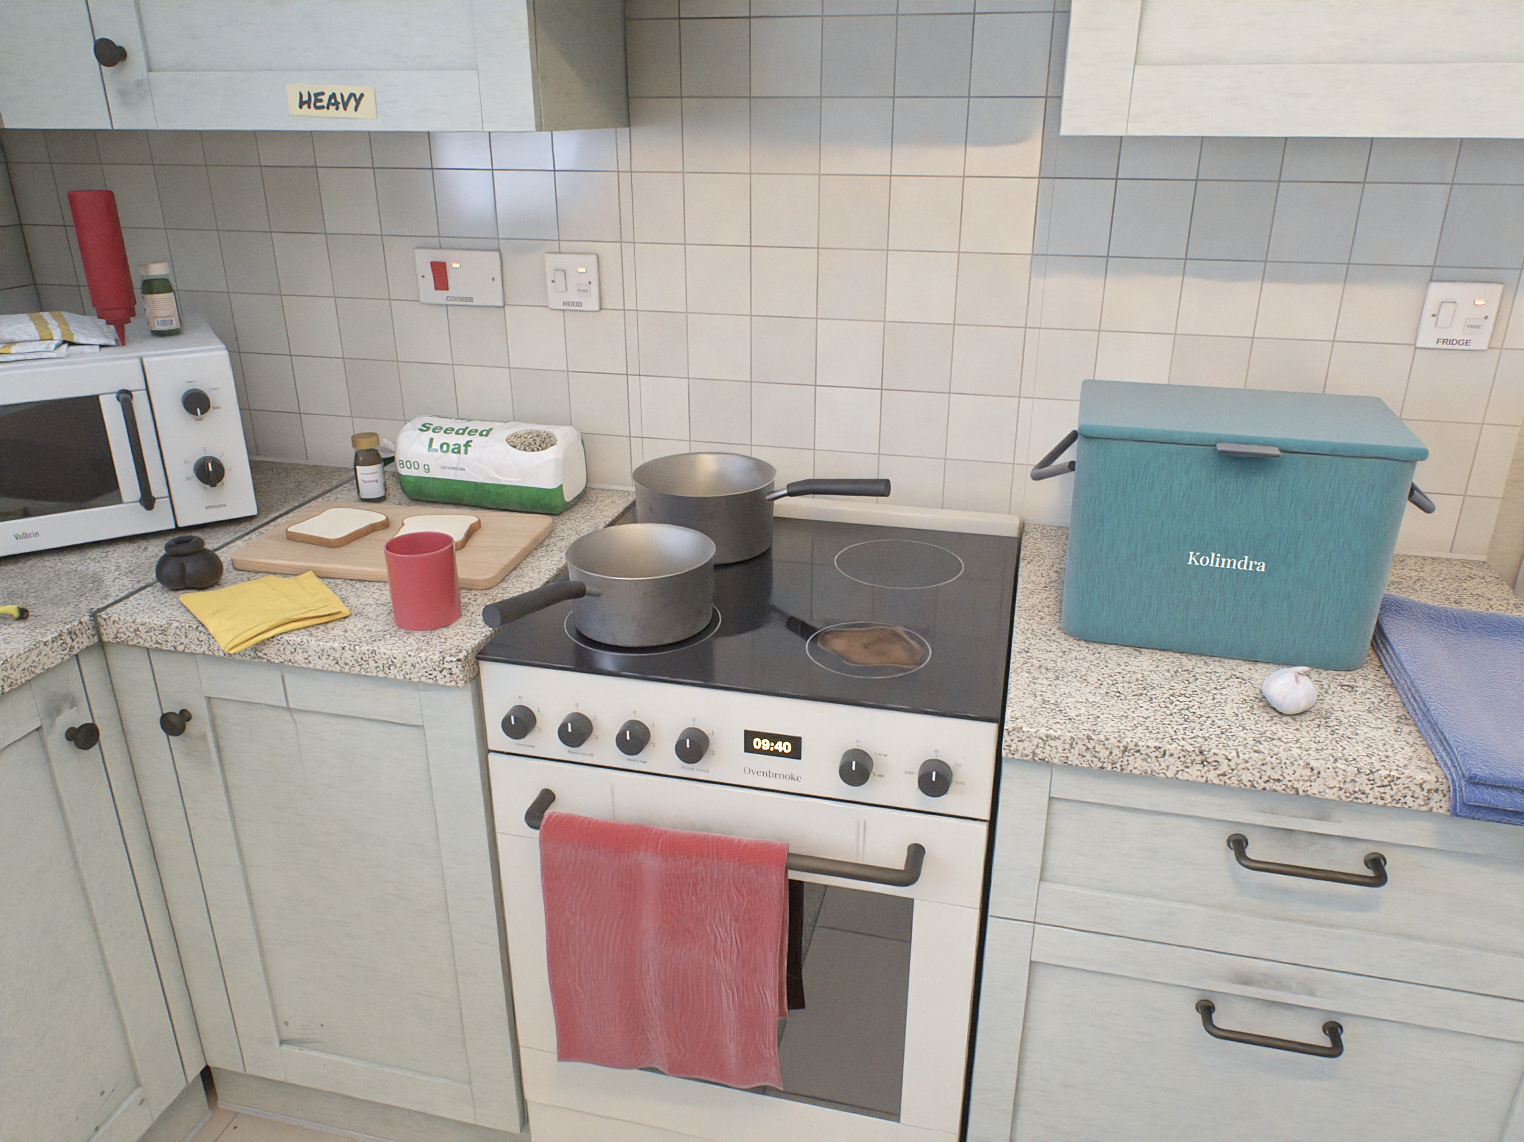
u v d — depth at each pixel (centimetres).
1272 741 110.0
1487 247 140.2
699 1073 135.0
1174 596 125.1
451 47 131.9
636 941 129.4
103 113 145.1
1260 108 113.5
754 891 123.2
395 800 140.3
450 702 131.4
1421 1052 118.2
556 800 133.4
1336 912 114.6
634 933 129.0
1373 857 110.1
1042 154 148.6
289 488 182.2
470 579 143.4
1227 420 122.1
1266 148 142.1
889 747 120.1
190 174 180.0
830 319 163.6
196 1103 174.4
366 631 132.8
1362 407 127.4
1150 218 148.3
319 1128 174.9
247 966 157.6
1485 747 102.3
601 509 172.9
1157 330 153.3
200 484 160.7
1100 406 127.7
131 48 140.8
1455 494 151.8
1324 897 114.3
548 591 118.2
